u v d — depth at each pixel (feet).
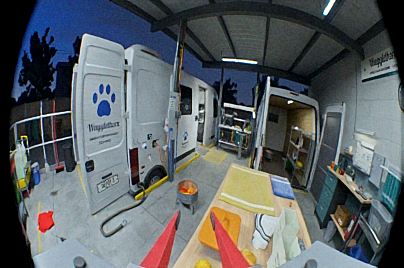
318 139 7.812
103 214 3.958
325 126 6.648
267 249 1.461
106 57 3.697
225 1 5.566
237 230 1.504
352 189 2.348
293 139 14.705
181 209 5.993
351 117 3.821
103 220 3.578
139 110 6.229
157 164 8.198
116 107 4.820
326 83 7.262
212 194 7.597
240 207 2.381
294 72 12.037
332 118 5.681
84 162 3.277
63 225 1.954
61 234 1.577
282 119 19.183
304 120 10.984
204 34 9.920
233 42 10.400
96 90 3.593
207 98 15.513
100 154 4.144
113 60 4.097
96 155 3.926
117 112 4.923
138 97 6.076
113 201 4.942
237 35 9.045
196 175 9.463
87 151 3.467
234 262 0.187
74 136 5.513
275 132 19.999
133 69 5.471
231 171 3.869
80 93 2.813
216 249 1.245
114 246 3.002
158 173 8.404
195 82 11.501
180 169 9.719
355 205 2.427
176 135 7.897
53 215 1.737
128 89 5.521
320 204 5.020
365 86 2.159
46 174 2.824
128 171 5.939
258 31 7.610
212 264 1.282
